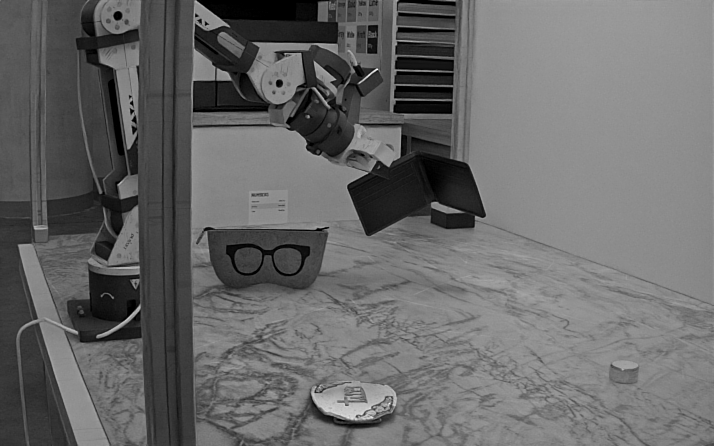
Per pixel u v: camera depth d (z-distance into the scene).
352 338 1.150
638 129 1.475
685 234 1.385
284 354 1.081
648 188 1.462
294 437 0.847
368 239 1.742
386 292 1.371
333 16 3.124
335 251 1.633
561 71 1.661
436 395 0.964
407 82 2.760
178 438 0.613
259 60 1.191
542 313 1.280
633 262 1.507
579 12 1.596
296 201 2.419
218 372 1.010
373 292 1.369
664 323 1.237
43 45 1.579
